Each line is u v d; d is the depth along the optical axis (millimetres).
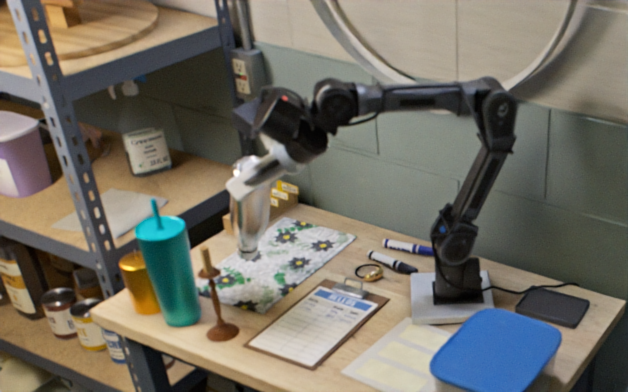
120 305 1582
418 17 1564
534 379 1310
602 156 1546
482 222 1760
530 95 1546
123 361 1964
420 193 1794
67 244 1664
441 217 1541
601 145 1535
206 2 1778
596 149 1544
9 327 2067
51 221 1730
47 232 1693
